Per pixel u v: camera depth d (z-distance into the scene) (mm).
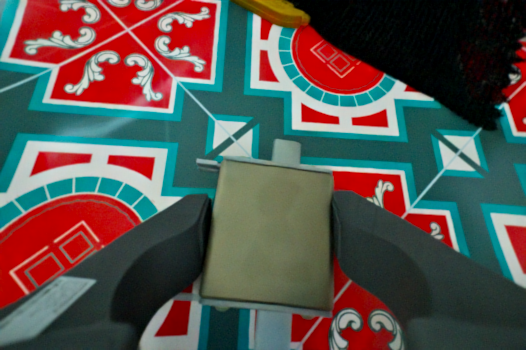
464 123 170
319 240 108
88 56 157
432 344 51
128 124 147
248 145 150
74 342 53
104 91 152
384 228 95
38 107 145
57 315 69
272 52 172
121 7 171
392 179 153
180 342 118
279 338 108
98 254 88
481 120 170
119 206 133
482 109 173
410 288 84
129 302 83
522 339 53
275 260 104
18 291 119
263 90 163
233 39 172
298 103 162
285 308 100
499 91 180
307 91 166
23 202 130
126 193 135
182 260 99
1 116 142
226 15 178
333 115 162
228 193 111
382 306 131
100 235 128
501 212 153
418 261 81
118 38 163
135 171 139
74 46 158
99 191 134
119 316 77
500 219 152
